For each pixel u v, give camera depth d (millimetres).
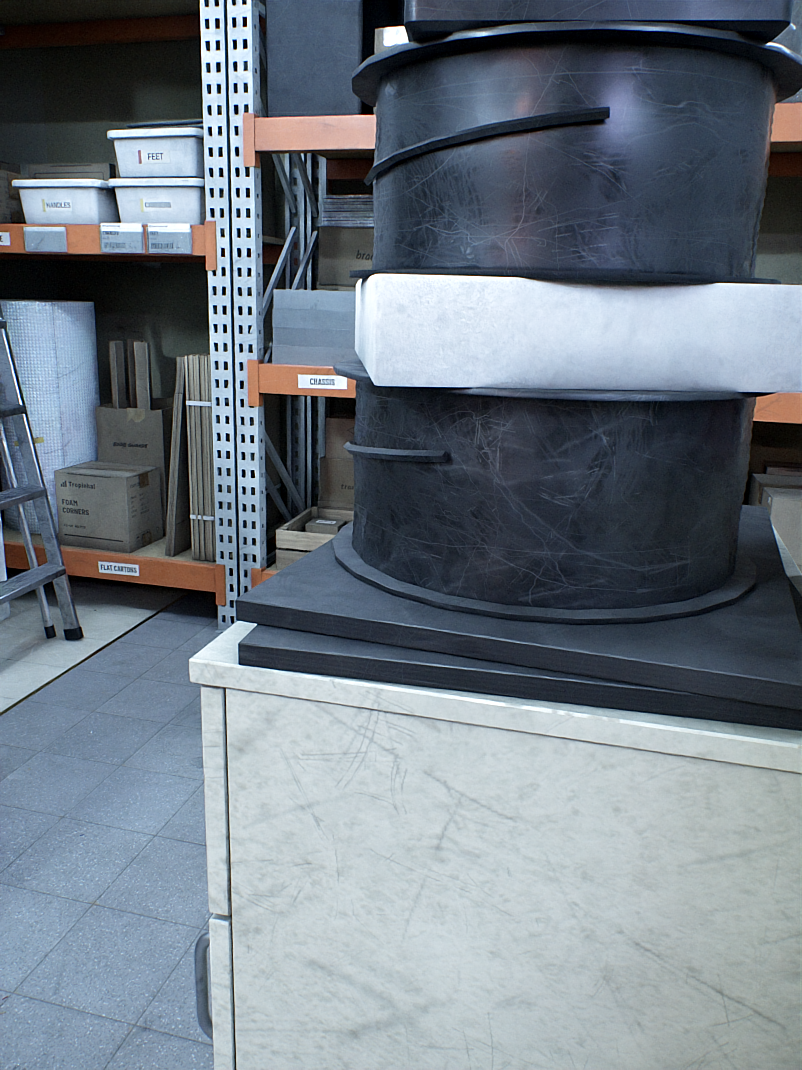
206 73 2231
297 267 2904
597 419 495
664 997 498
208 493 2578
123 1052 1173
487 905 514
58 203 2496
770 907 468
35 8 2730
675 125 470
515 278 476
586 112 458
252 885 557
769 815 455
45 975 1300
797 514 2157
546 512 510
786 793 450
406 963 540
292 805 534
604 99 462
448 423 520
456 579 539
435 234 514
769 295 488
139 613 2757
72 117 3018
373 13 2552
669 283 484
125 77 2934
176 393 2536
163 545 2791
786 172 2427
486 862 507
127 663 2388
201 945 640
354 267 2655
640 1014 505
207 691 532
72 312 2772
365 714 504
